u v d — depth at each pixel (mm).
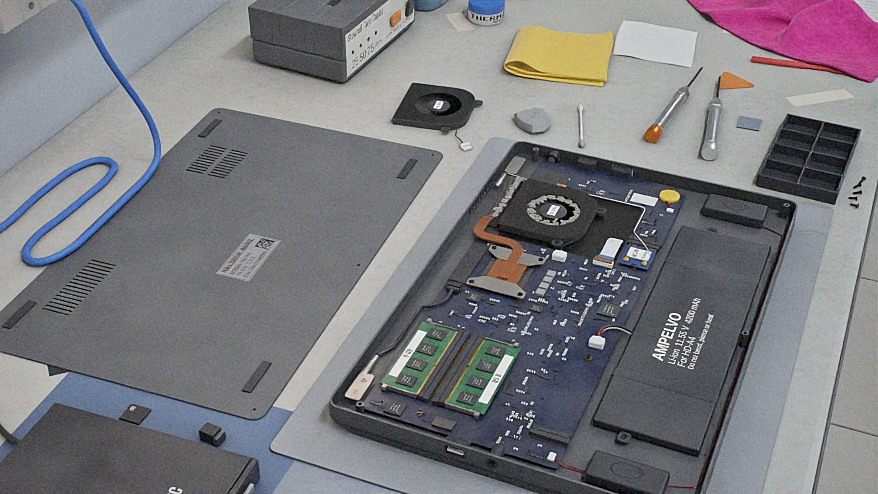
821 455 776
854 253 951
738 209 964
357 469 760
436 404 790
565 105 1137
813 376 835
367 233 966
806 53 1219
